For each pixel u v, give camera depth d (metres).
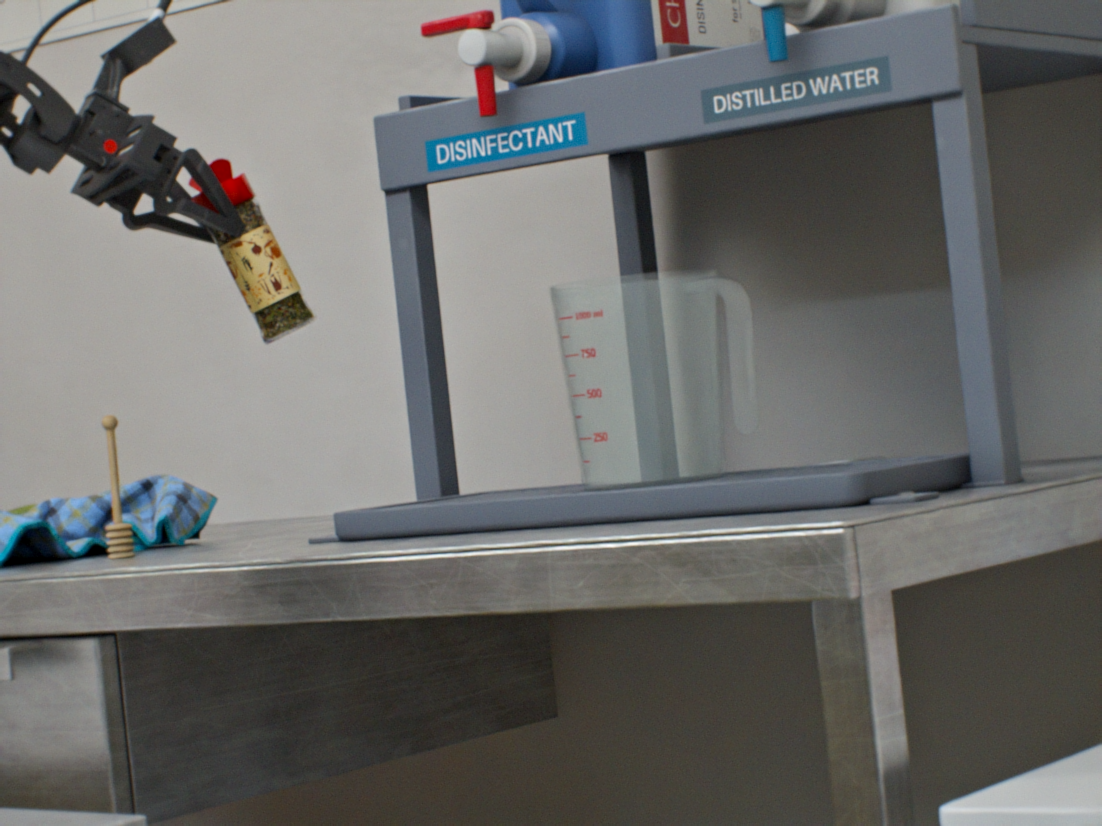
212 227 2.007
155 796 1.915
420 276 2.013
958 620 2.150
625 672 2.352
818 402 2.217
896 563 1.542
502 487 2.423
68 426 2.761
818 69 1.784
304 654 2.055
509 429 2.414
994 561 1.639
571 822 2.398
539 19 1.974
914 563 1.559
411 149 2.000
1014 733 2.126
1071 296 2.073
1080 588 2.084
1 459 2.826
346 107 2.508
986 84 2.009
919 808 2.182
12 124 1.992
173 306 2.660
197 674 1.960
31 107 1.977
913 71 1.742
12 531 2.055
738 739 2.285
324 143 2.527
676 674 2.319
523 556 1.637
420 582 1.688
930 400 2.153
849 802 1.545
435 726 2.173
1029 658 2.114
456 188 2.434
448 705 2.189
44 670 1.912
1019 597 2.116
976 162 1.731
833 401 2.208
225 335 2.619
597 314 1.801
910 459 1.801
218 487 2.637
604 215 2.336
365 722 2.104
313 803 2.586
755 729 2.273
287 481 2.581
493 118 1.952
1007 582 2.121
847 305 2.194
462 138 1.970
